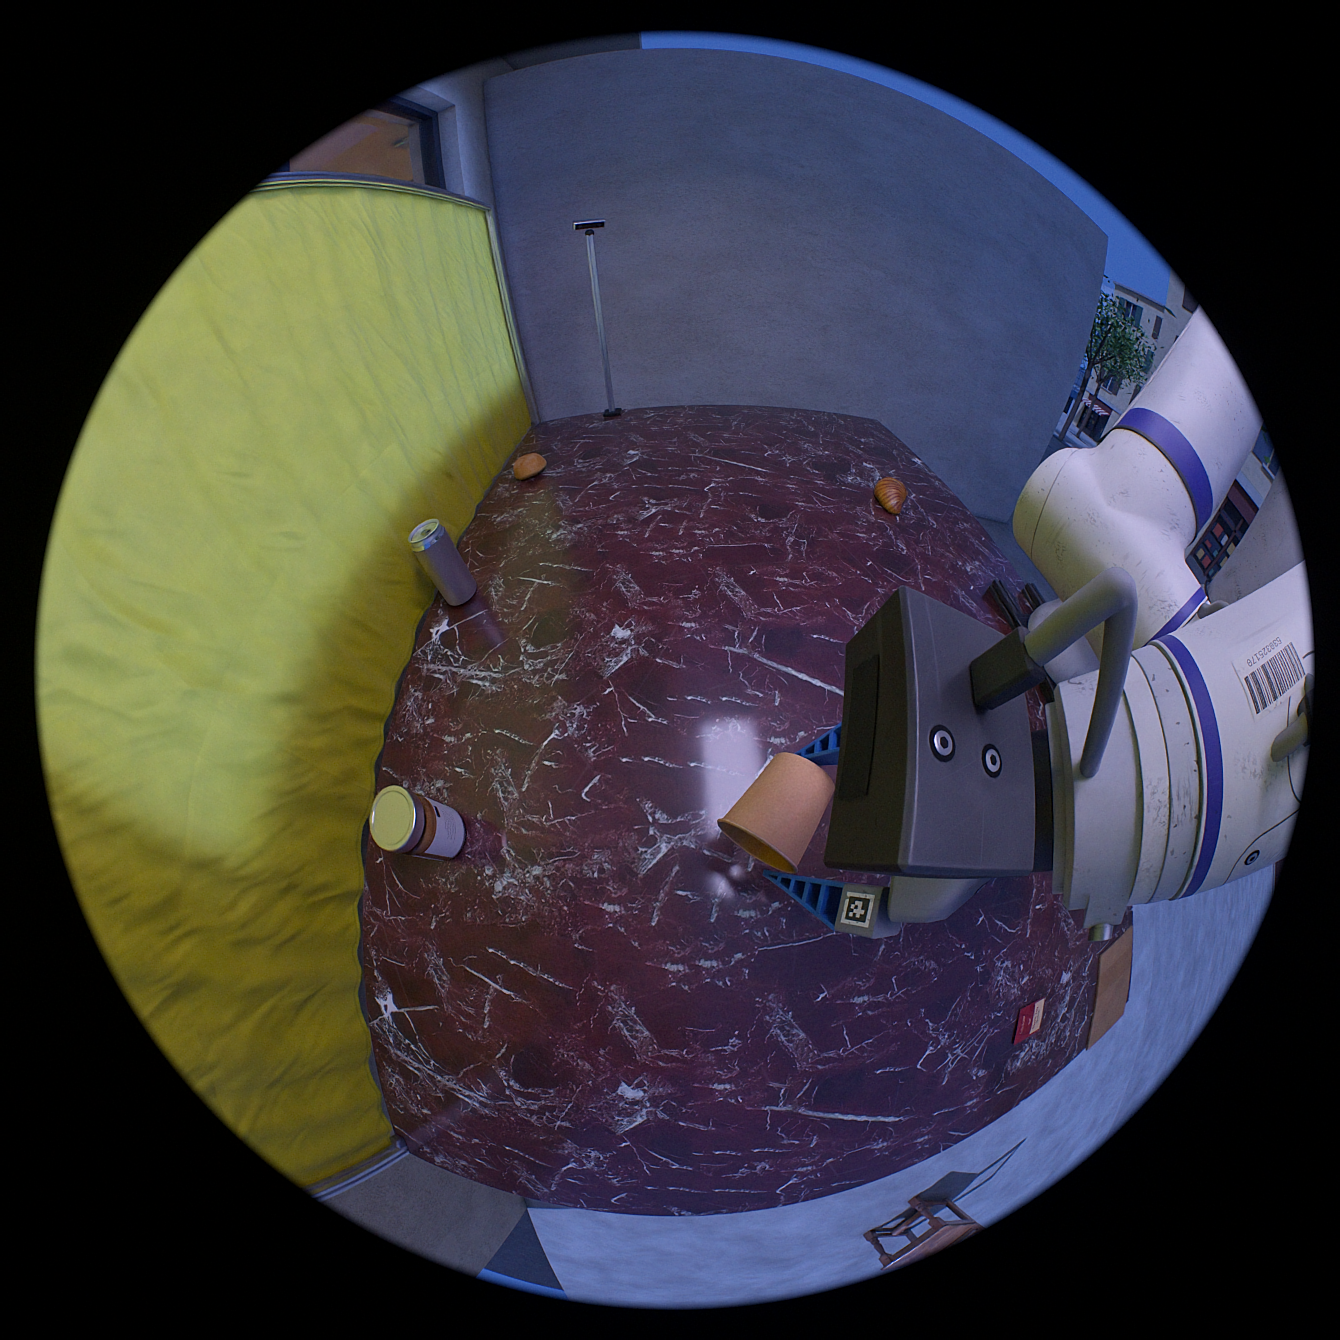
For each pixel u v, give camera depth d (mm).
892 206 448
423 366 447
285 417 197
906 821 53
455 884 346
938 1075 169
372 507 406
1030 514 149
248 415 136
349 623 390
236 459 145
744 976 293
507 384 831
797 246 778
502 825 389
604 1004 279
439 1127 132
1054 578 149
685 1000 281
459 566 534
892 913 114
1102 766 54
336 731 354
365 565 421
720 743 438
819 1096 192
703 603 556
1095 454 96
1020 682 51
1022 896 281
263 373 130
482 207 311
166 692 96
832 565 597
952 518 700
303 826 265
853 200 487
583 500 732
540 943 315
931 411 1410
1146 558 73
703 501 707
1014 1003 195
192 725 127
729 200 604
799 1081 210
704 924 328
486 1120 162
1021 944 244
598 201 593
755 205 615
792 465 797
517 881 353
